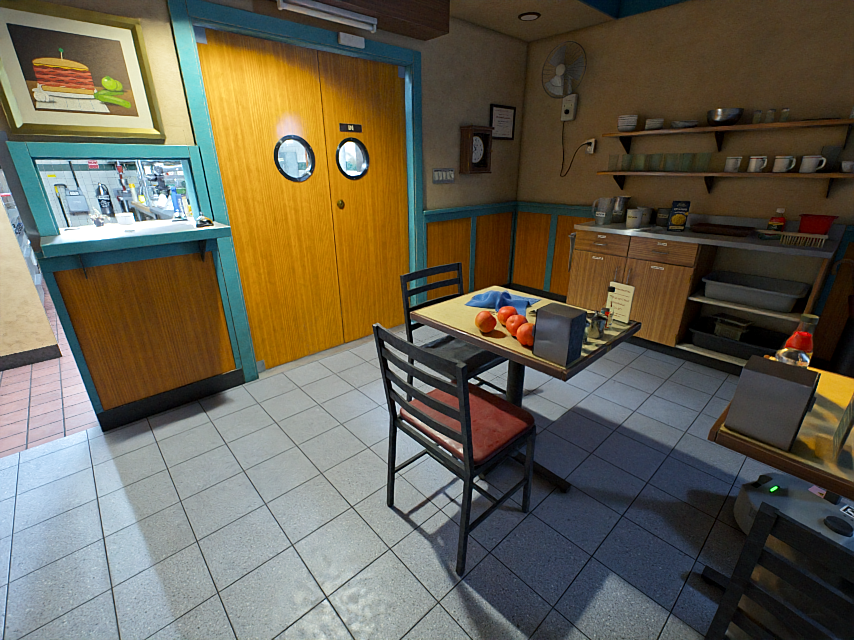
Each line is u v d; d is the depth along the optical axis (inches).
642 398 95.77
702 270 110.46
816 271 101.04
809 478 33.05
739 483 70.20
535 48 140.29
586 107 132.59
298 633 48.09
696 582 53.67
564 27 126.41
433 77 118.18
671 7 109.40
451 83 123.31
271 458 76.87
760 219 106.33
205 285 90.81
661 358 115.36
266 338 106.93
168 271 85.10
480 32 125.63
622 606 50.81
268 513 64.72
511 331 57.30
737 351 104.67
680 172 108.71
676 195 119.83
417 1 97.35
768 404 34.77
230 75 85.23
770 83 98.81
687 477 71.61
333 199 109.22
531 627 48.57
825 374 47.47
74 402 95.54
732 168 102.19
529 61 143.10
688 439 81.46
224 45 83.08
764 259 108.07
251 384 102.94
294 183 100.77
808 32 92.05
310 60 95.40
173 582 54.07
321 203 107.16
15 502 67.14
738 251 111.85
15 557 57.67
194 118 80.70
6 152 65.25
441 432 49.82
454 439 48.61
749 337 112.73
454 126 128.84
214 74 83.26
